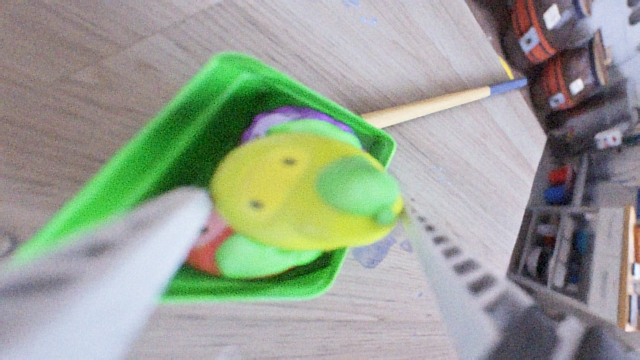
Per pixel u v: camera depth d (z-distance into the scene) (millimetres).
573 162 2226
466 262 61
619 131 1463
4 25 64
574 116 1592
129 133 79
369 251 144
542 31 1075
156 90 84
